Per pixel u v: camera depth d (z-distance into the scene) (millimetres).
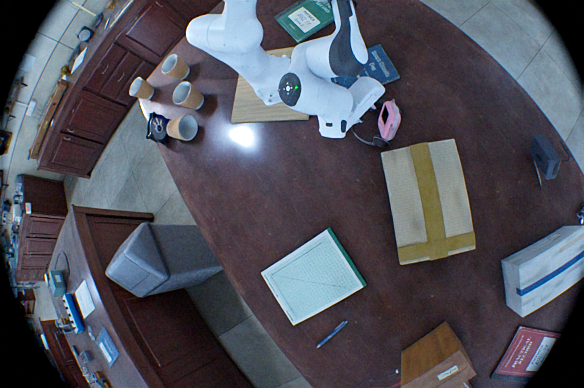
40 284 3676
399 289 739
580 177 533
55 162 2216
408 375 524
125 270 1271
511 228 635
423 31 798
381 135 746
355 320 769
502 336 584
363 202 811
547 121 606
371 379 716
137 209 2379
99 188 2713
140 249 1300
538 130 621
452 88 748
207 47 652
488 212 672
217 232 971
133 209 2404
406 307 723
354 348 755
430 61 782
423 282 717
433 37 783
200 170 1032
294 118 909
